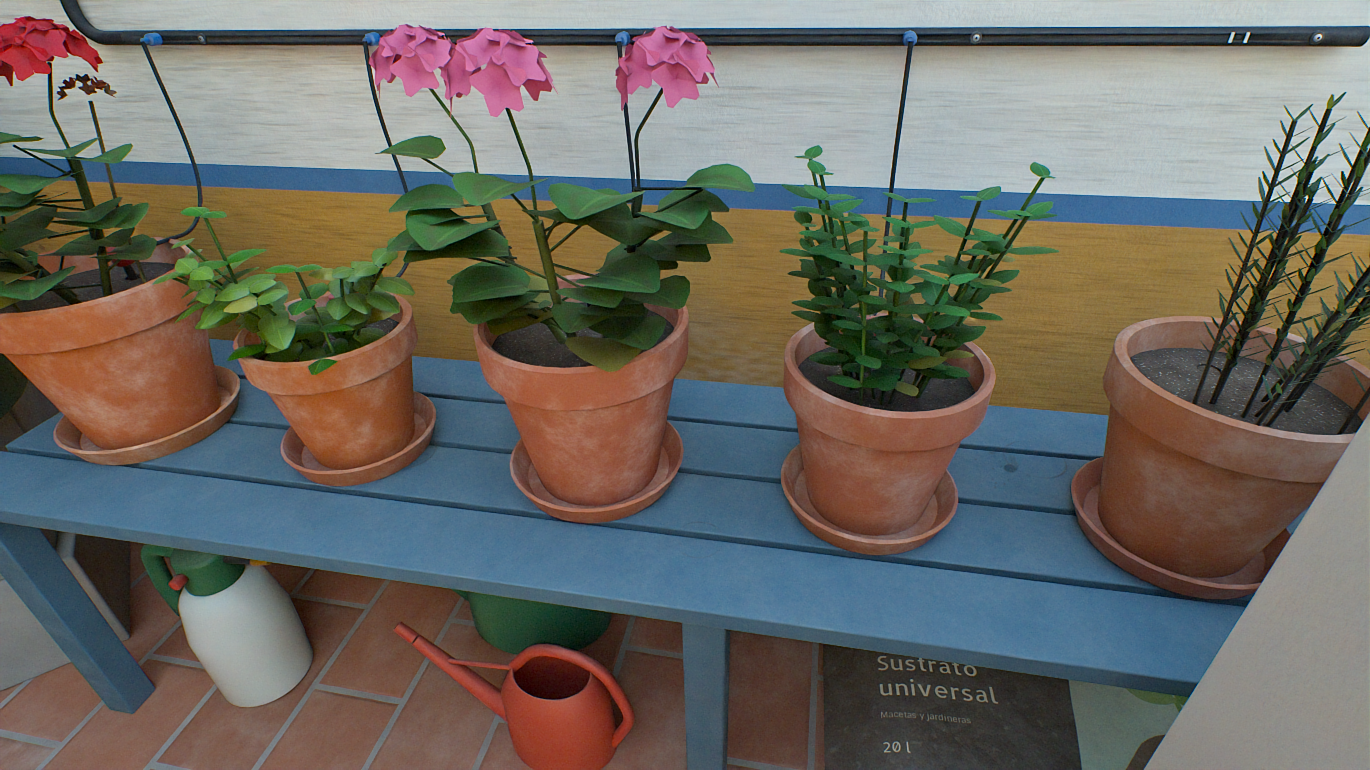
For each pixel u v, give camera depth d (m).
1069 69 0.666
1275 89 0.643
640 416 0.634
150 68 0.848
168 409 0.783
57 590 0.842
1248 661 0.376
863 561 0.636
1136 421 0.557
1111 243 0.743
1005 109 0.694
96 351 0.703
